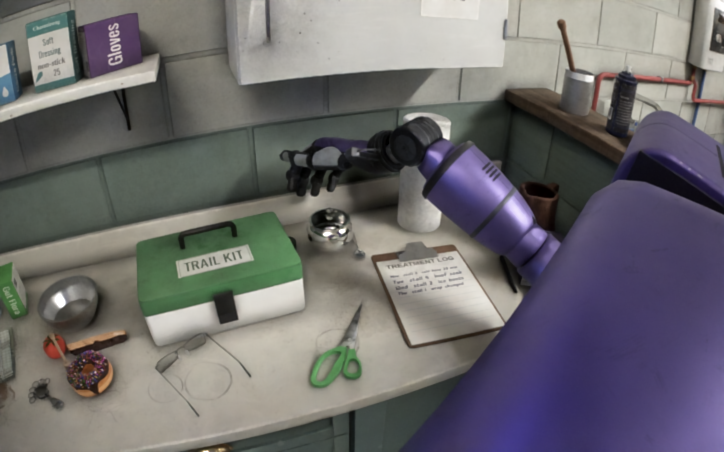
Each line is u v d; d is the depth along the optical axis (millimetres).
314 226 1104
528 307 111
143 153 1014
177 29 892
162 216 1123
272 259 907
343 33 830
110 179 1011
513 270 1087
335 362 837
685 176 208
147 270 867
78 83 720
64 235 1032
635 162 228
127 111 935
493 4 899
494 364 93
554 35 1252
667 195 149
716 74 1709
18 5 692
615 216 137
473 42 936
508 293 1015
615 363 82
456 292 1013
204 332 887
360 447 961
